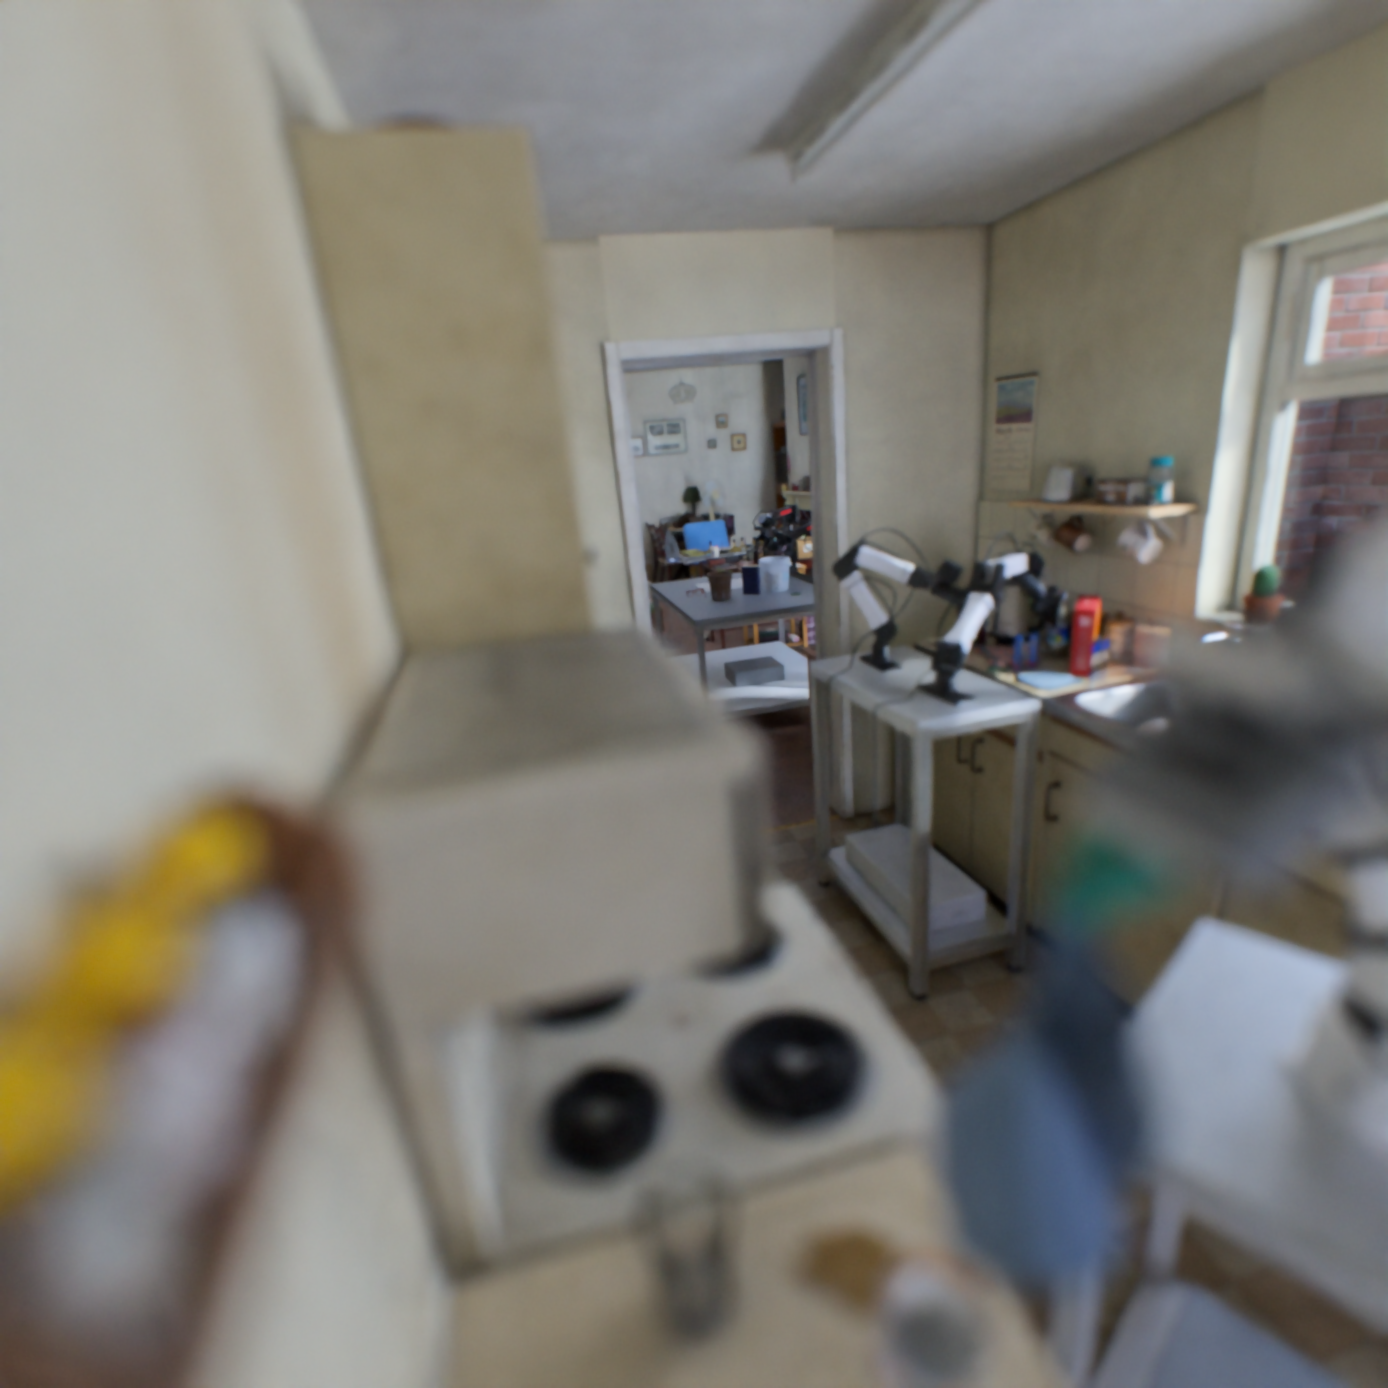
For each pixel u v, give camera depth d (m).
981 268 2.863
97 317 0.393
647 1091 0.955
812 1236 0.753
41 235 0.353
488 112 1.579
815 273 2.722
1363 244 1.767
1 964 0.256
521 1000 0.686
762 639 6.153
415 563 1.092
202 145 0.607
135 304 0.440
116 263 0.424
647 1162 0.863
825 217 2.554
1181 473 2.196
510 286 1.018
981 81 1.651
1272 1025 0.915
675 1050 1.021
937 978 2.382
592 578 2.849
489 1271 0.770
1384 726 0.390
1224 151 1.925
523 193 0.990
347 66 1.355
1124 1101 0.402
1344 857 0.745
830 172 2.127
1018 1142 0.454
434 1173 0.719
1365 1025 0.754
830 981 1.123
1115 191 2.261
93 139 0.421
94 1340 0.201
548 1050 1.042
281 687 0.583
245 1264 0.240
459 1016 0.675
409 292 0.992
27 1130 0.186
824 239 2.696
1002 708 2.061
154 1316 0.195
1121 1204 1.651
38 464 0.322
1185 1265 1.523
